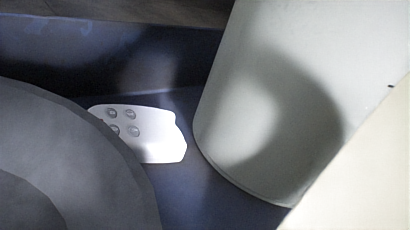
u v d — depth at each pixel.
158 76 0.246
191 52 0.253
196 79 0.278
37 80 0.185
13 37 0.162
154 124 0.190
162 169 0.181
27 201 0.121
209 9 4.207
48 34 0.173
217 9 4.367
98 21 0.187
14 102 0.130
